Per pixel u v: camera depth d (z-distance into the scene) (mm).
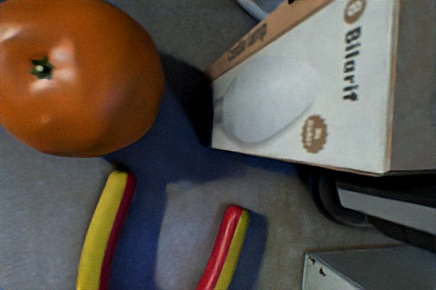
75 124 93
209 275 145
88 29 90
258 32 85
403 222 50
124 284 145
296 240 178
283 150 71
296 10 65
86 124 94
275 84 75
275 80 75
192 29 149
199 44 151
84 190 136
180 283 155
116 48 92
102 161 138
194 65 150
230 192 161
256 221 168
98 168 138
